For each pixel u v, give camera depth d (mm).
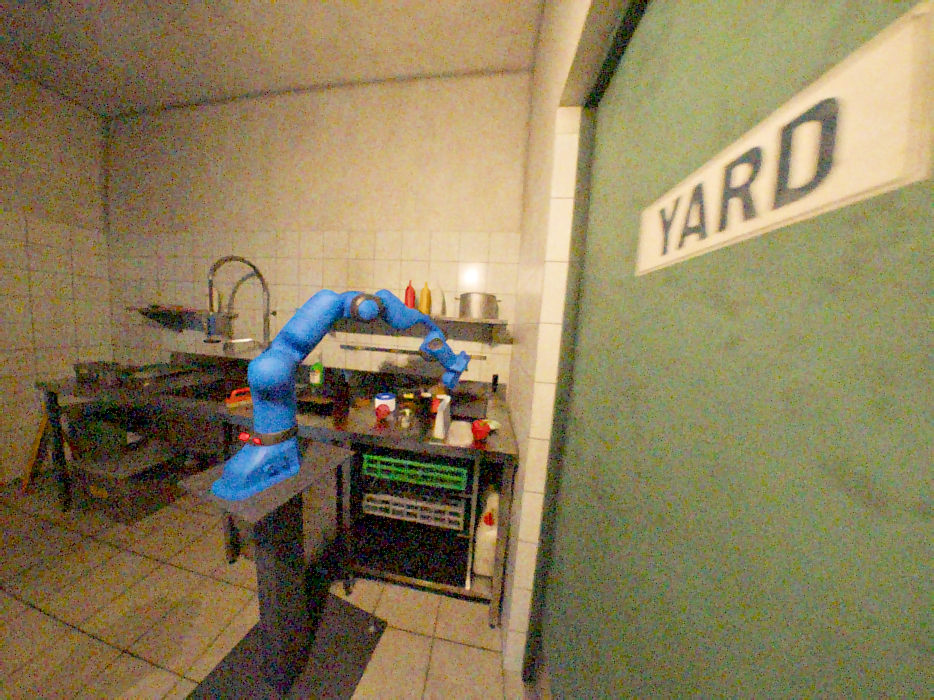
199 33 1203
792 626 170
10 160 1376
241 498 577
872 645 129
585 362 617
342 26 1175
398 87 1456
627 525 390
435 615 1023
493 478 1340
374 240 1557
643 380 383
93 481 1289
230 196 1676
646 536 343
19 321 1482
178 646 831
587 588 501
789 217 198
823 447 167
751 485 213
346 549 1046
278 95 1566
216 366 1790
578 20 517
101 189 1801
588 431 567
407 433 992
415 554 1124
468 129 1422
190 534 1293
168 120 1700
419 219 1507
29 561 1026
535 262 883
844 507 152
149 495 1366
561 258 716
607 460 472
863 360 150
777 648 177
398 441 941
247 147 1627
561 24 688
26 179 1449
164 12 1100
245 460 619
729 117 257
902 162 135
